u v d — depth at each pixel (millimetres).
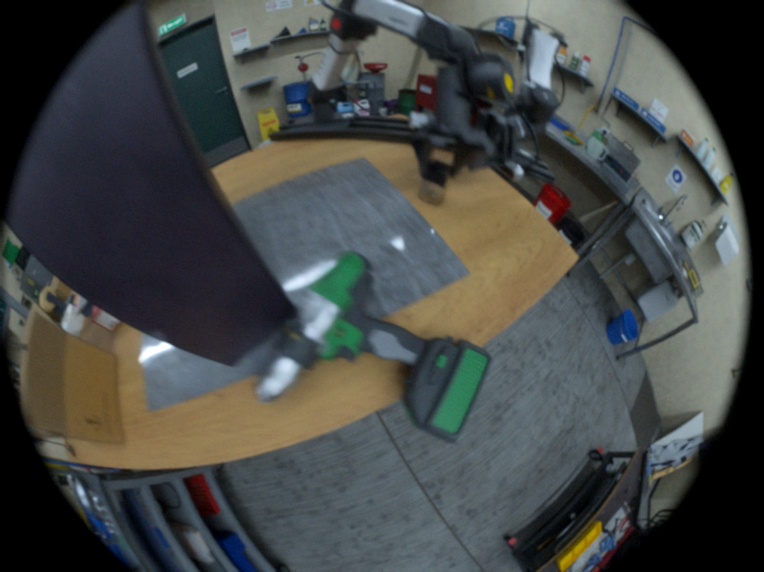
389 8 149
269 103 1924
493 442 849
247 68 1371
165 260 100
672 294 497
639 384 792
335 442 884
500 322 278
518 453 790
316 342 218
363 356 258
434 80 1507
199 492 493
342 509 682
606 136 757
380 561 474
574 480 577
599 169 725
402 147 522
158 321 116
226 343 202
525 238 362
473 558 420
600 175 734
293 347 206
